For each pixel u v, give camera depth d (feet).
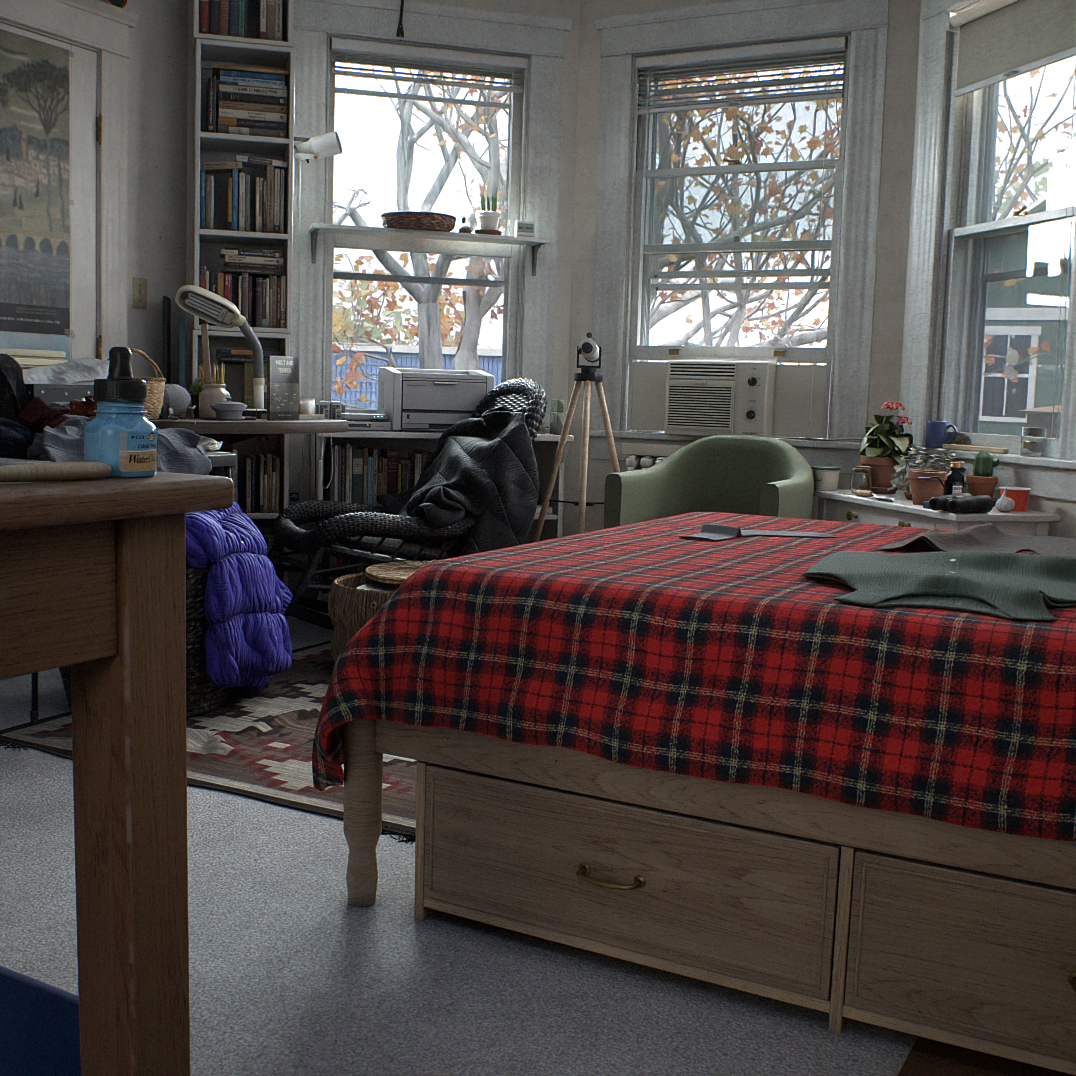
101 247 14.493
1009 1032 5.119
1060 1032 5.018
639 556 7.209
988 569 6.775
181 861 3.018
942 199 14.370
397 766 9.216
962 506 12.009
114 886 2.899
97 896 2.931
